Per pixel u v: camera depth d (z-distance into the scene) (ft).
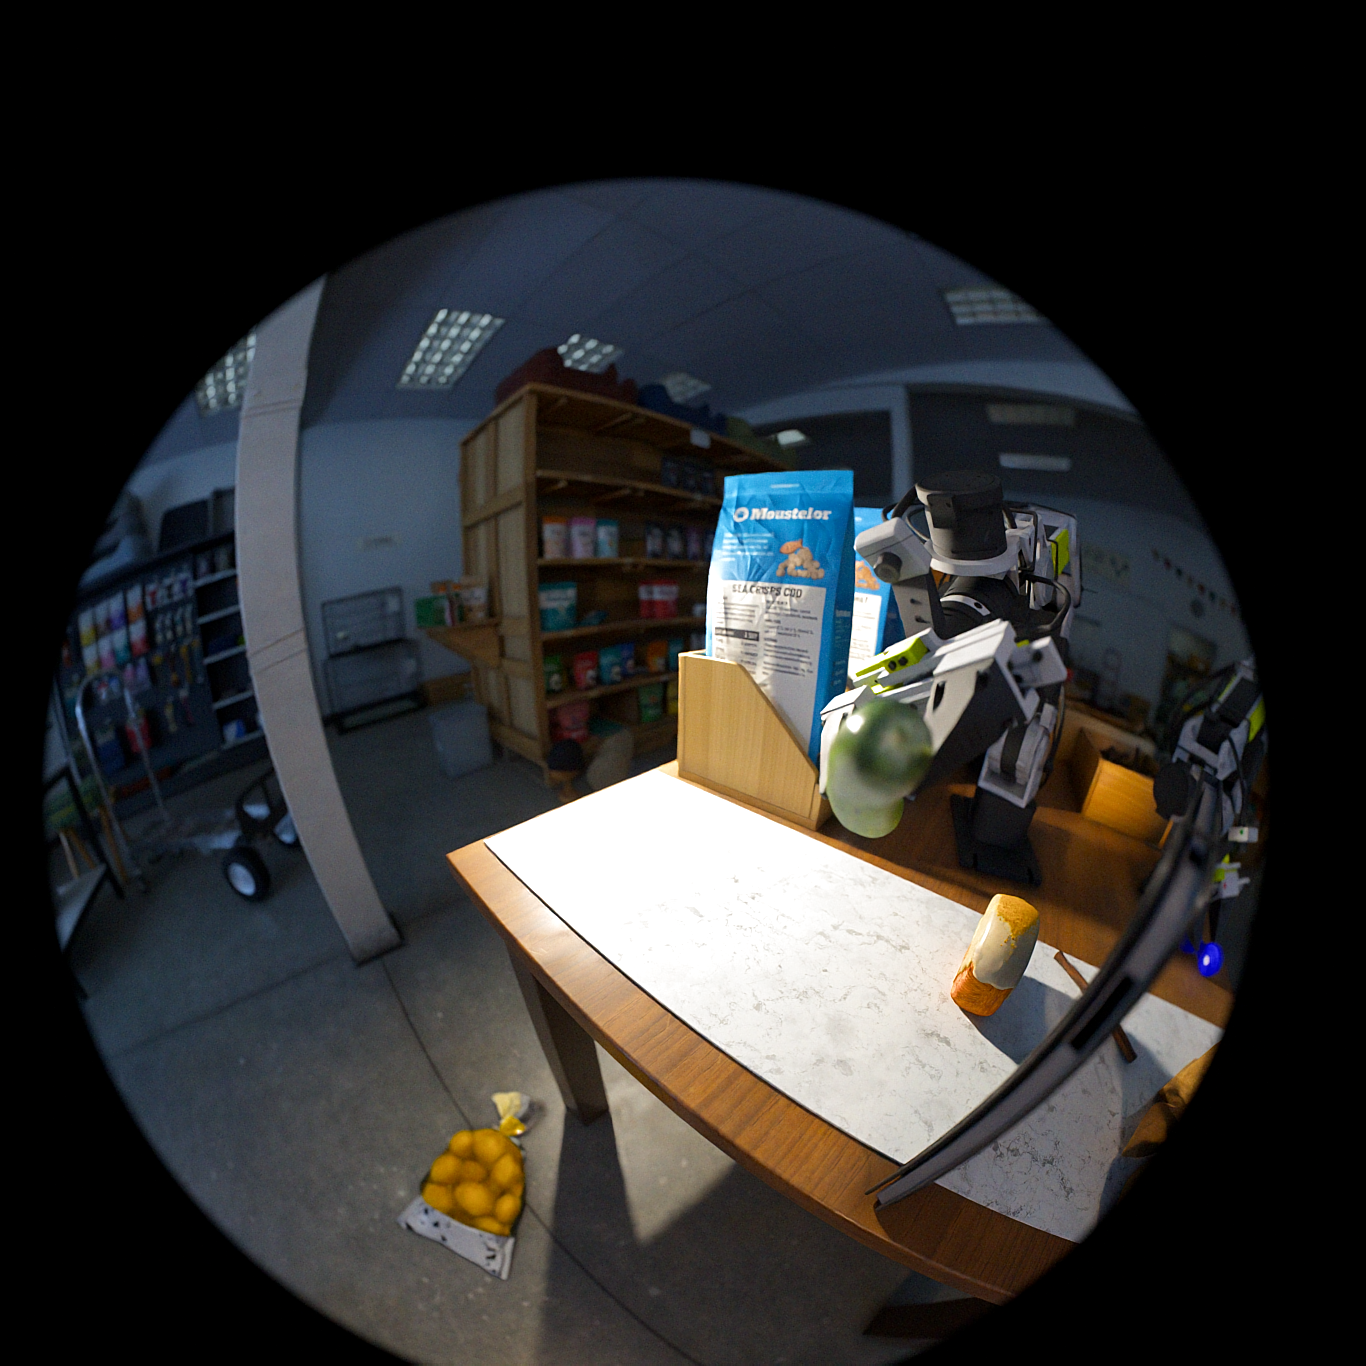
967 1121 0.356
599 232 3.357
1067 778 2.294
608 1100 2.762
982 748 0.550
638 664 9.637
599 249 3.906
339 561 10.080
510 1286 1.384
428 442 10.233
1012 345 4.519
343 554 10.078
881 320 5.682
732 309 6.305
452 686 12.973
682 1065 0.888
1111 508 11.576
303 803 2.985
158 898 3.852
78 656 3.957
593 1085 2.381
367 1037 2.976
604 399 5.217
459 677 13.671
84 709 4.465
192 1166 1.155
